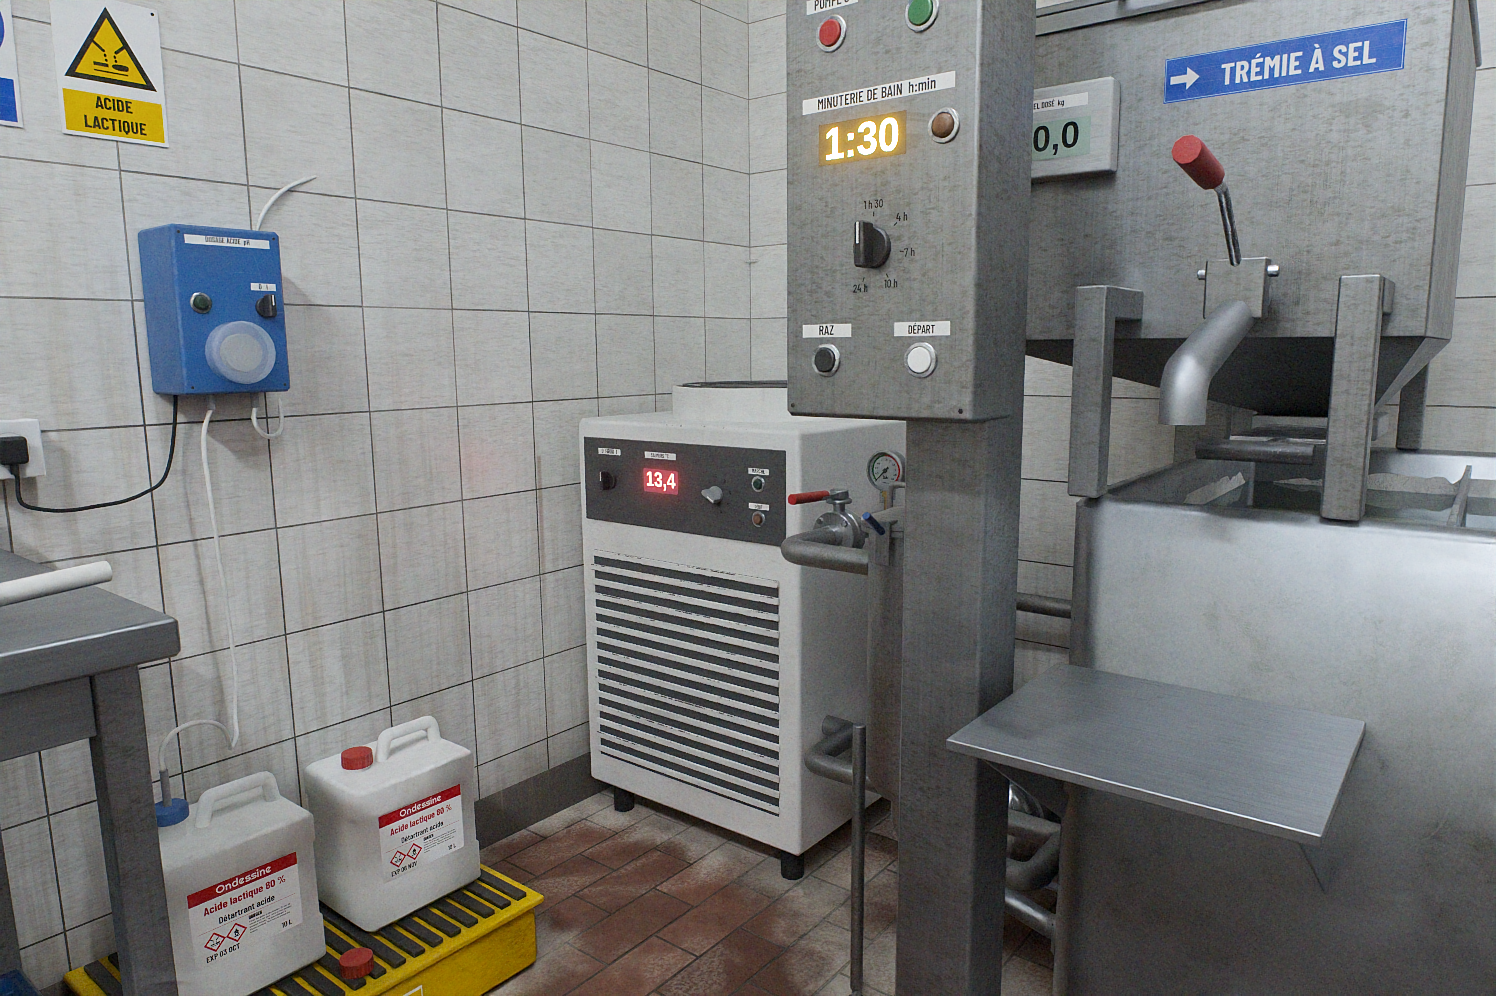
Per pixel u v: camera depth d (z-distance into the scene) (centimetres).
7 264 139.3
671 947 181.5
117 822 93.3
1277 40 105.0
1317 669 98.2
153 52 151.3
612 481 215.0
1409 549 91.9
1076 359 109.6
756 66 264.5
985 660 106.2
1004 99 90.6
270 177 167.9
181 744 164.7
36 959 149.9
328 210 176.7
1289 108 105.2
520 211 210.5
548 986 170.4
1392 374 110.7
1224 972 107.8
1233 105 108.6
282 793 179.8
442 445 200.5
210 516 165.2
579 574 234.0
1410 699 93.4
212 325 150.4
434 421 198.4
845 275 97.7
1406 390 159.8
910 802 113.1
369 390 186.4
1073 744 91.2
